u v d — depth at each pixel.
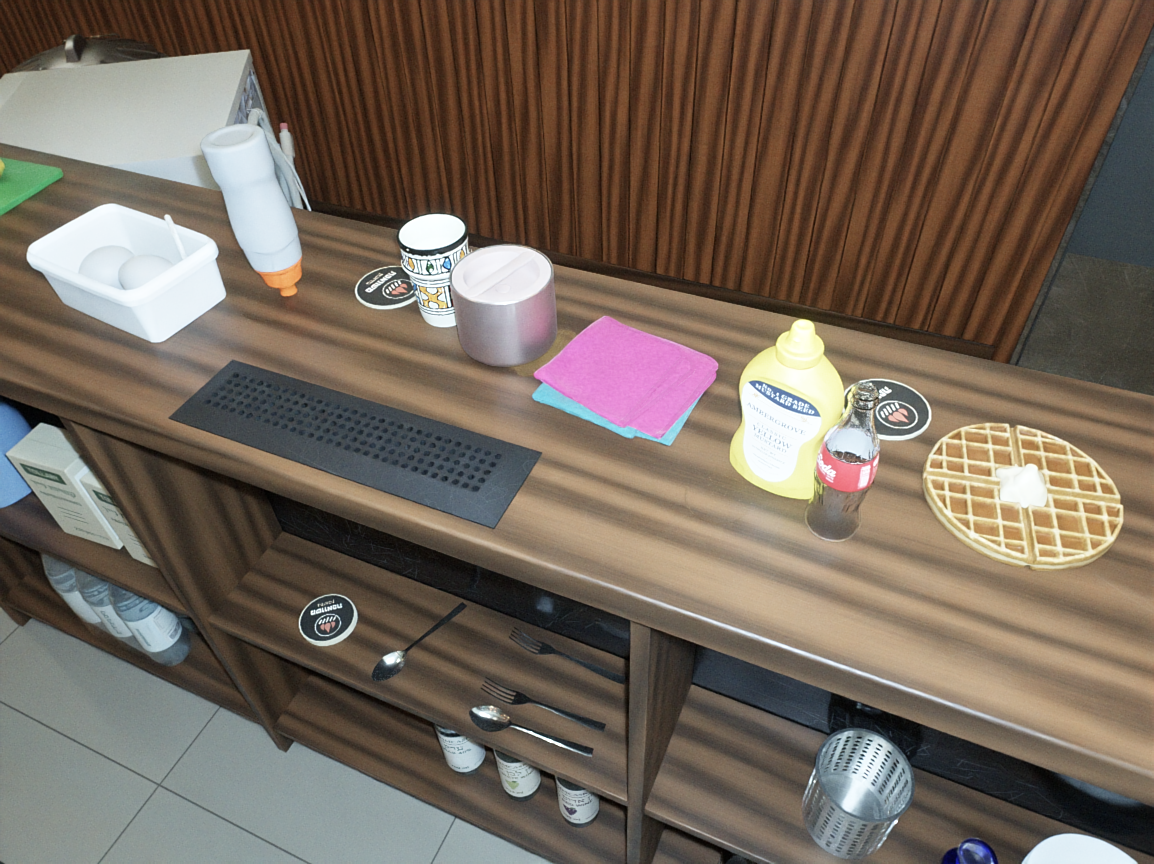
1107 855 1.068
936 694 0.681
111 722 1.838
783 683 1.195
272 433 0.916
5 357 1.048
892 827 1.070
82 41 2.663
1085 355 2.376
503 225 2.892
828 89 2.143
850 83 2.112
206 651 1.827
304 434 0.910
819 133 2.228
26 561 1.983
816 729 1.241
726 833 1.144
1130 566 0.759
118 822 1.685
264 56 2.833
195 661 1.811
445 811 1.581
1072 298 2.283
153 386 0.996
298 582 1.470
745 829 1.147
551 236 2.836
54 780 1.751
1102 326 2.300
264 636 1.396
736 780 1.194
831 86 2.135
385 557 1.453
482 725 1.263
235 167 0.959
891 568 0.769
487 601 1.405
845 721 1.194
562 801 1.469
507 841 1.627
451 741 1.493
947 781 1.181
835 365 0.970
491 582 1.355
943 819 1.145
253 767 1.753
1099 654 0.700
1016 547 0.765
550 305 0.965
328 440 0.905
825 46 2.078
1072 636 0.712
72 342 1.063
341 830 1.655
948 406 0.914
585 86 2.417
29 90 2.118
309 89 2.847
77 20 3.085
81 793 1.729
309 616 1.408
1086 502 0.794
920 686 0.686
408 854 1.618
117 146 1.870
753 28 2.120
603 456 0.884
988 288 2.320
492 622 1.396
